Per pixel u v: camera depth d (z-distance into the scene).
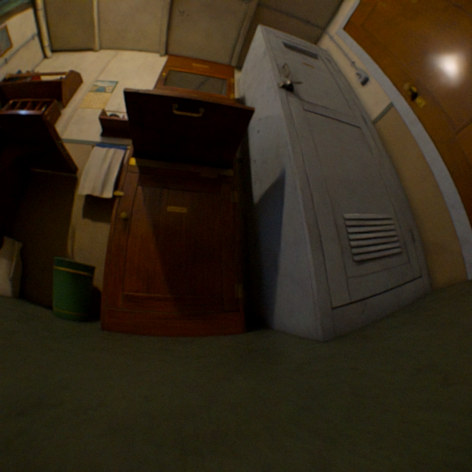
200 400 0.183
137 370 0.252
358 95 1.282
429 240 0.739
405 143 0.926
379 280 0.591
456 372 0.104
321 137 0.867
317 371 0.263
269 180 0.922
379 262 0.636
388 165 0.967
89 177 0.904
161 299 0.625
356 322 0.490
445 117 0.694
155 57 1.714
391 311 0.542
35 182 0.816
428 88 0.774
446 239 0.657
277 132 0.890
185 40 1.692
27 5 0.677
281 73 1.048
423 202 0.802
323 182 0.723
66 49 1.390
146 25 1.473
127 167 0.824
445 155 0.703
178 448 0.078
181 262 0.723
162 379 0.237
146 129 0.777
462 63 0.564
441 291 0.557
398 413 0.091
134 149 0.866
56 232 0.768
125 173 0.807
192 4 1.390
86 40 1.402
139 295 0.603
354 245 0.629
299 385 0.221
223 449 0.085
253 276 0.979
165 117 0.737
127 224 0.711
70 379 0.137
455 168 0.653
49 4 0.895
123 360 0.284
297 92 0.995
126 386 0.181
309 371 0.270
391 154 1.015
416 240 0.763
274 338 0.550
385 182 0.877
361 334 0.421
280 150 0.843
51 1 0.882
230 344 0.507
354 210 0.716
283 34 1.472
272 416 0.144
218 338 0.584
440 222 0.701
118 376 0.206
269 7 1.468
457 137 0.641
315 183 0.707
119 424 0.090
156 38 1.614
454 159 0.658
